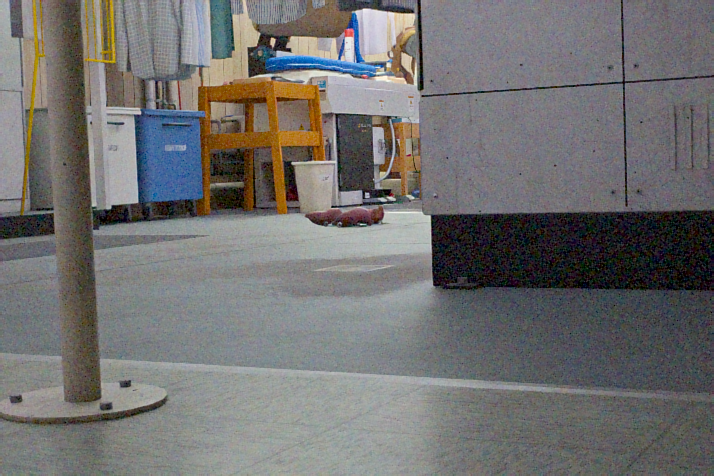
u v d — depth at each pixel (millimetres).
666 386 1266
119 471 990
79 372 1263
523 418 1135
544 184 2271
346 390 1312
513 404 1202
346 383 1354
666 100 2148
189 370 1484
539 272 2289
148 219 6349
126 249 3975
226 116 7636
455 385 1314
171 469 990
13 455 1062
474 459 985
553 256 2273
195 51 6520
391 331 1766
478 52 2315
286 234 4529
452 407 1199
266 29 7598
